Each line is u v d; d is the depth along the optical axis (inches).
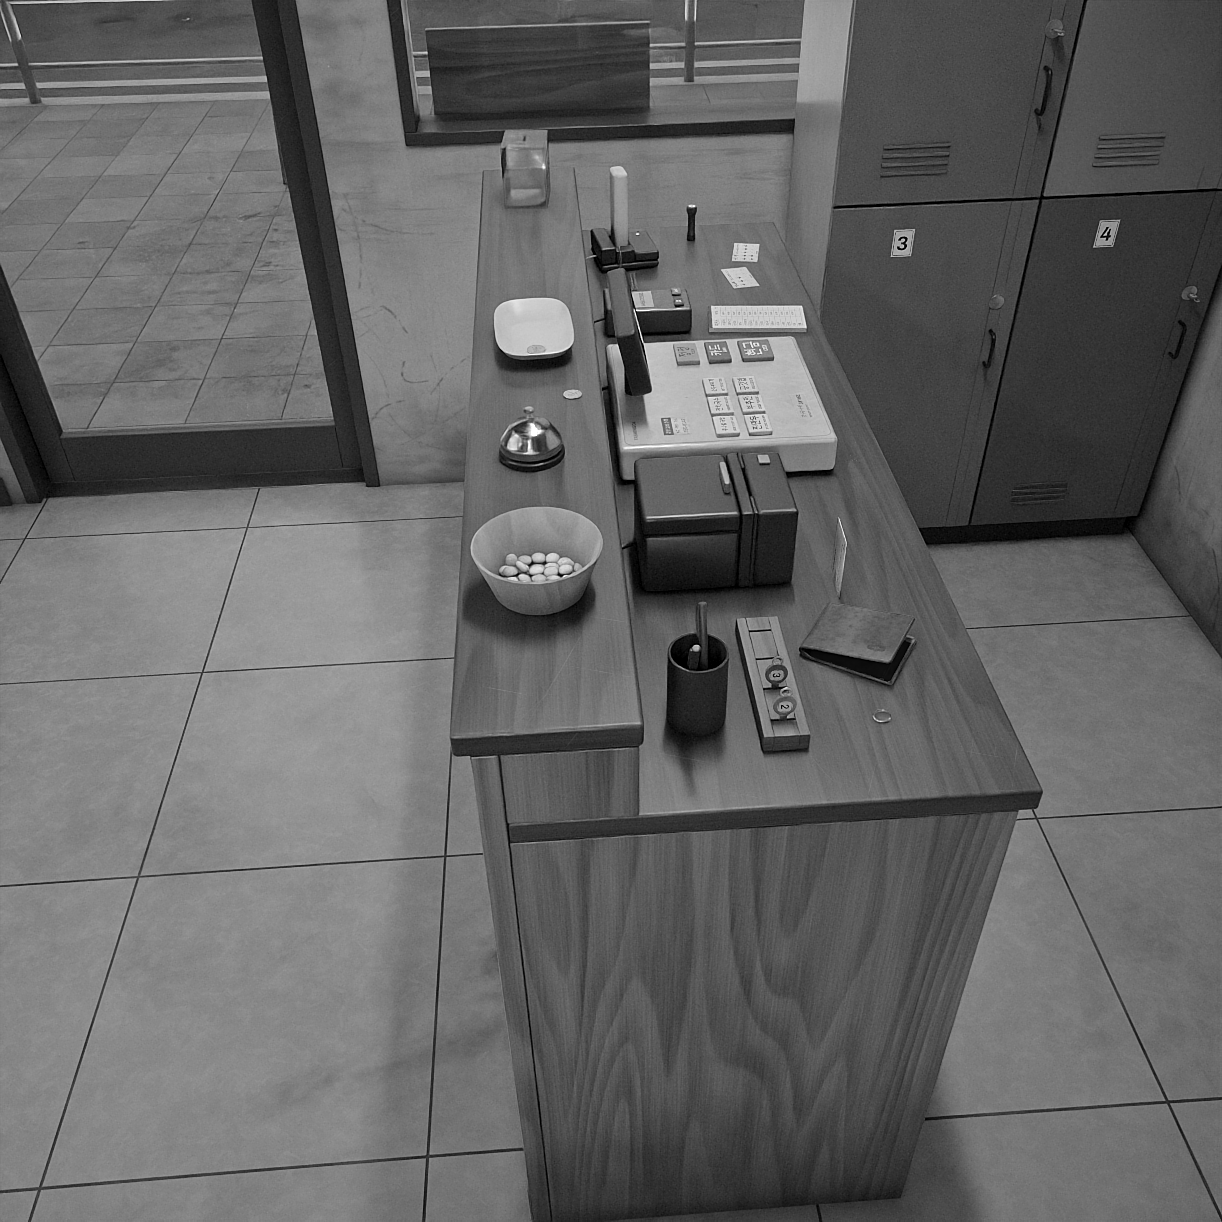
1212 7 88.80
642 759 48.63
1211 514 107.47
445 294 118.07
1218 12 89.06
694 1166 65.48
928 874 49.91
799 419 65.55
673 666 47.77
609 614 48.05
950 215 97.60
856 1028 57.41
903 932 52.50
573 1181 65.62
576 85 112.59
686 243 92.15
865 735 49.52
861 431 69.16
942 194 96.42
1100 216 98.60
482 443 58.88
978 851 49.13
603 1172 65.18
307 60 103.47
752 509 54.76
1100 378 108.58
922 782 47.39
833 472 65.70
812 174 102.92
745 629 53.76
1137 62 90.92
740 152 111.13
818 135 99.95
